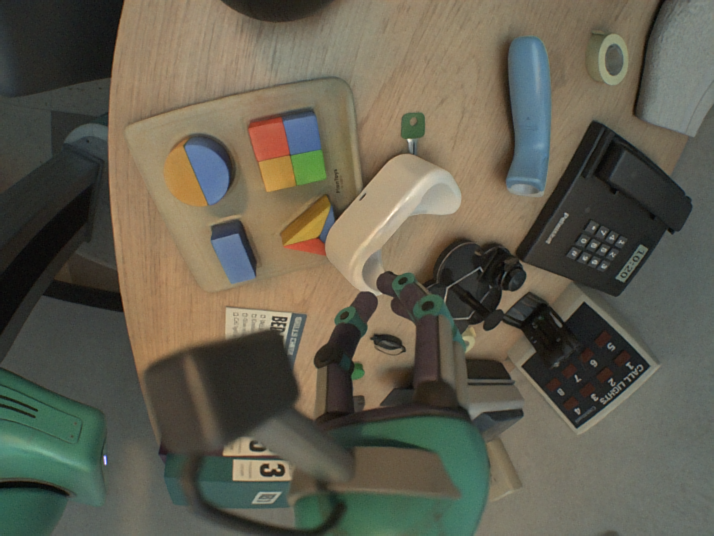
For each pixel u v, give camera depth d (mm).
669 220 266
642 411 338
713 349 254
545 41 216
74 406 231
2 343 358
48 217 457
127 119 199
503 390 474
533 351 488
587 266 352
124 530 519
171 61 183
